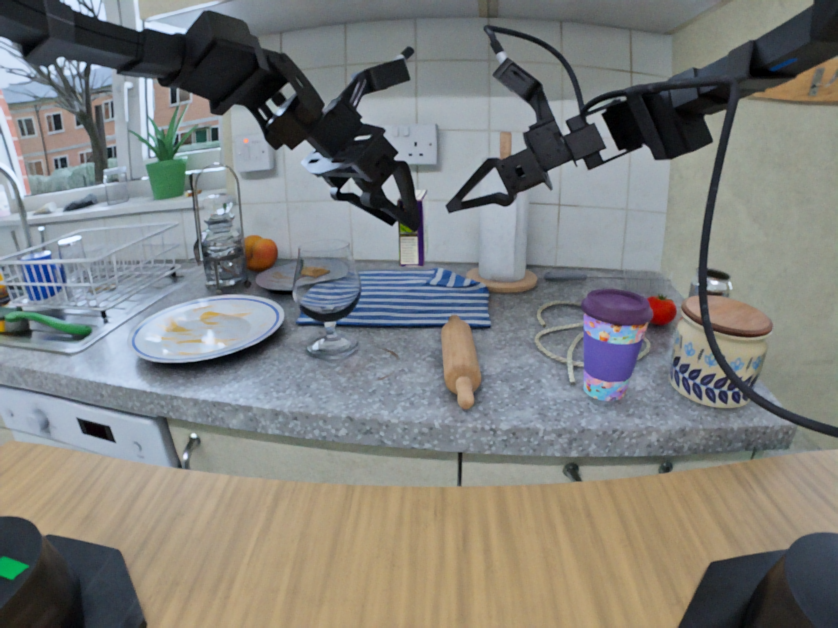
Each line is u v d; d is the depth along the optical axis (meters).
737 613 0.267
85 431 0.648
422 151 0.955
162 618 0.283
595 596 0.312
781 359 1.037
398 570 0.352
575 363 0.611
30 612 0.224
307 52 0.932
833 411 1.066
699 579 0.308
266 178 1.055
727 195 0.918
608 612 0.296
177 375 0.596
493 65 0.897
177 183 1.155
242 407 0.536
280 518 0.404
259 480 0.453
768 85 0.261
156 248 1.164
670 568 0.325
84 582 0.294
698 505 0.390
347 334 0.720
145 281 0.930
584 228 0.999
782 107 0.818
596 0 0.657
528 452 0.503
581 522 0.393
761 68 0.242
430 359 0.642
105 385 0.568
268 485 0.446
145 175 1.280
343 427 0.524
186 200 1.084
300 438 0.591
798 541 0.243
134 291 0.953
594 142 0.426
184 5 0.624
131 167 1.276
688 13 0.645
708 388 0.497
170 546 0.355
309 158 0.493
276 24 0.841
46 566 0.243
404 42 0.901
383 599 0.324
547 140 0.457
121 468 0.447
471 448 0.511
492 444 0.505
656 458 0.532
